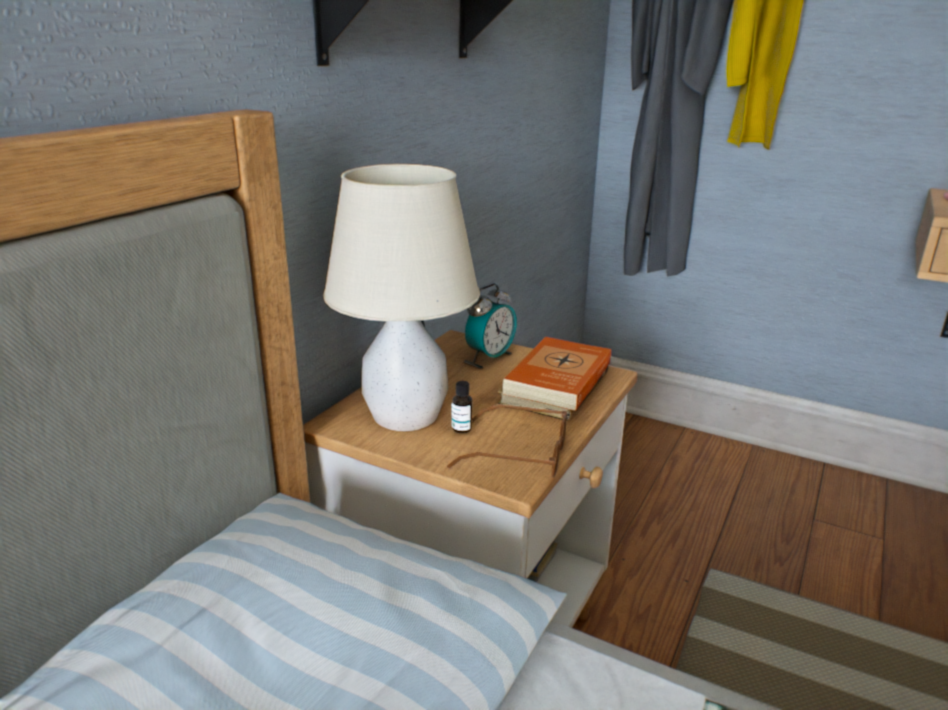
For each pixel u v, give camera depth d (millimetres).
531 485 962
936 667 1390
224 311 840
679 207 1943
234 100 891
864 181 1781
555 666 765
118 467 756
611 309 2231
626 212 2099
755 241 1955
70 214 664
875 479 1982
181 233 764
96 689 584
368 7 1073
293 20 948
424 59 1226
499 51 1447
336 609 688
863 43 1682
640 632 1468
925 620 1509
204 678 610
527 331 1893
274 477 992
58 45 692
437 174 1028
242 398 897
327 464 1096
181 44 809
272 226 889
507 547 977
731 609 1522
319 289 1111
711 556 1683
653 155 1912
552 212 1871
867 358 1924
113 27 736
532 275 1843
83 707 570
